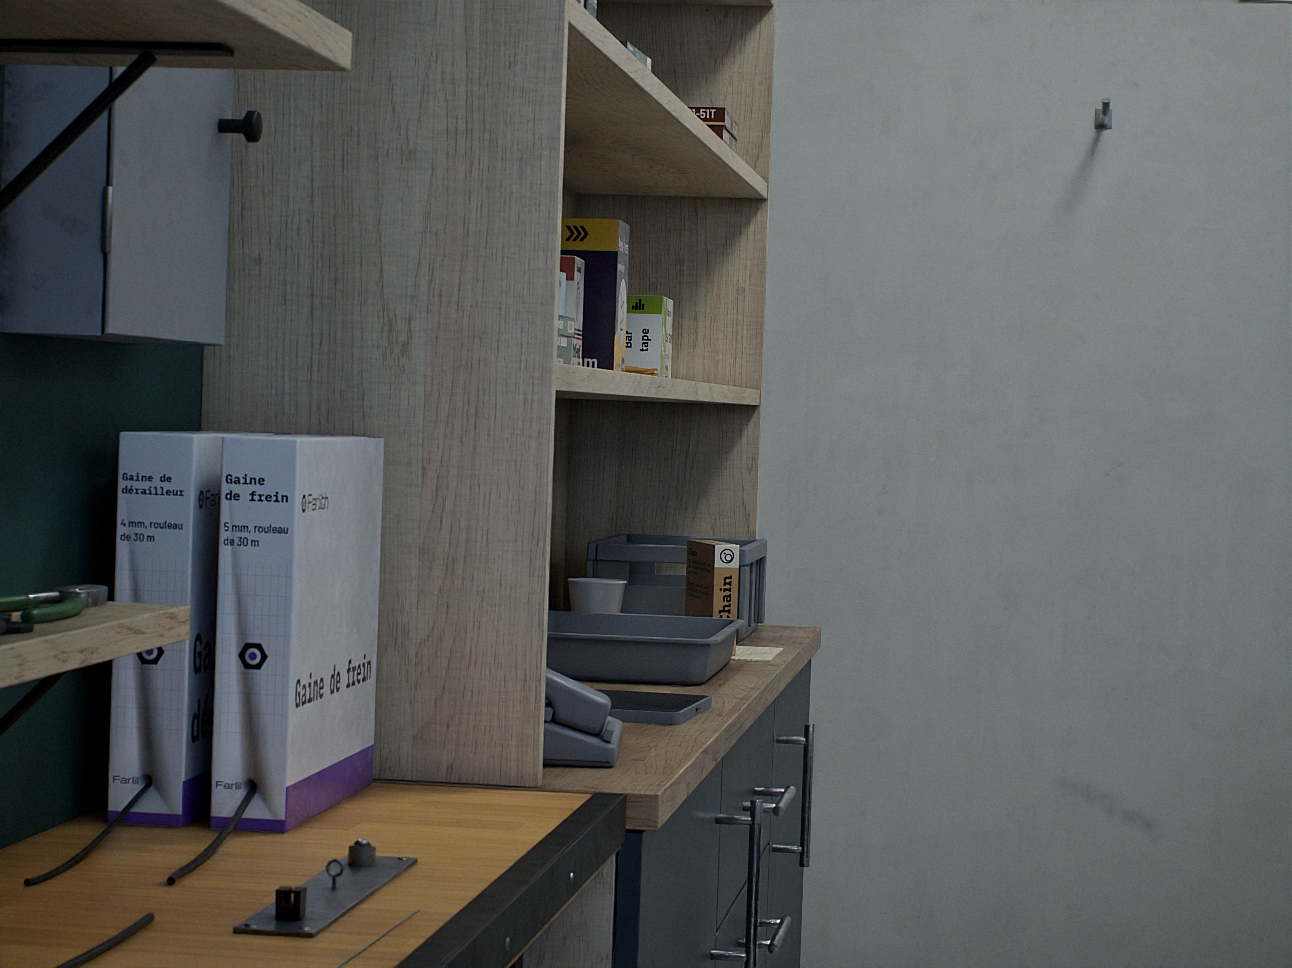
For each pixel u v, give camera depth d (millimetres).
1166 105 4087
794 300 4158
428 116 2189
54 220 1762
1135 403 4099
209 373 2214
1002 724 4130
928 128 4130
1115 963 4115
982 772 4135
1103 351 4104
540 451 2182
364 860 1767
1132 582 4104
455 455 2191
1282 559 4077
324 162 2200
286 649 1907
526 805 2087
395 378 2196
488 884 1737
